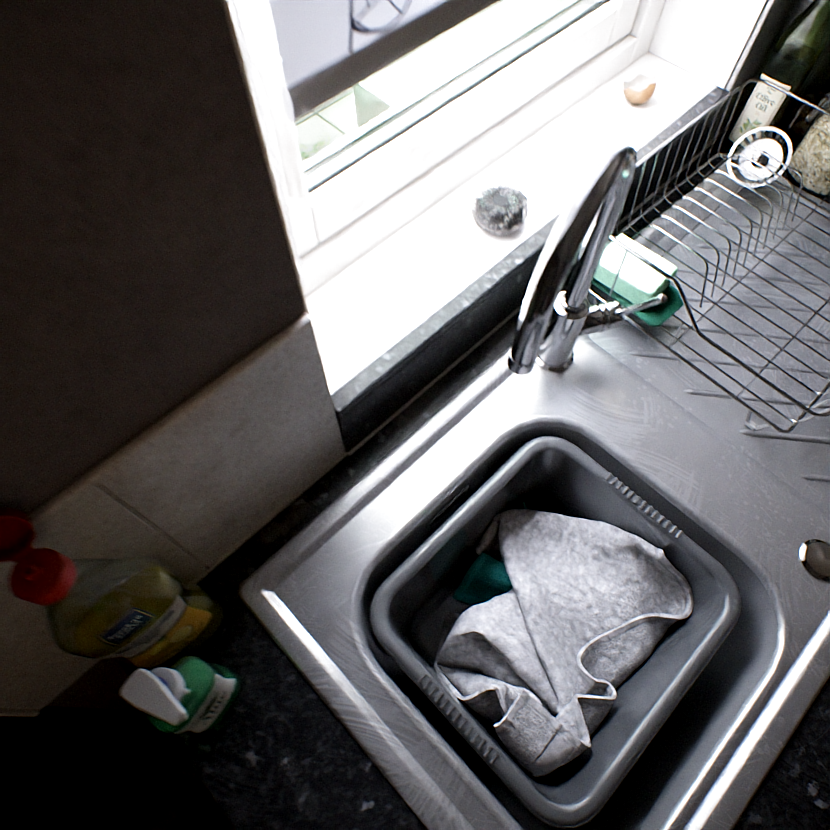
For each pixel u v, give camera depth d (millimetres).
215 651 599
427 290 688
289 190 522
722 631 616
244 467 549
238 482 559
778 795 539
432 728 575
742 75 857
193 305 379
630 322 768
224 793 541
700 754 573
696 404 743
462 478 692
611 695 651
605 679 687
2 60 225
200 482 510
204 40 275
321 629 611
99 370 358
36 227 275
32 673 516
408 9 383
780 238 832
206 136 308
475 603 770
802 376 762
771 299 822
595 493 720
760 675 597
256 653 598
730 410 739
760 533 658
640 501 684
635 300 755
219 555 634
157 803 1301
